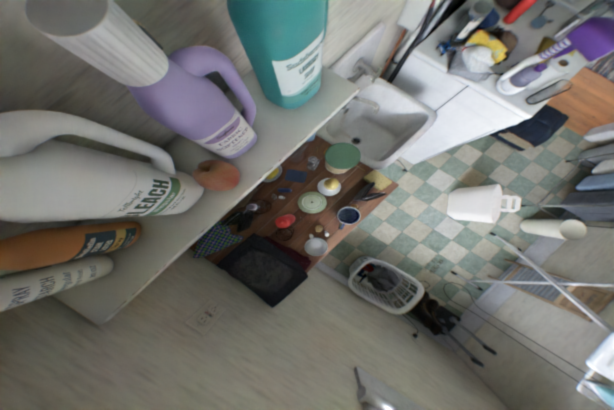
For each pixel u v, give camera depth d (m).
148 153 0.237
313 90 0.347
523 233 1.649
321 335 0.716
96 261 0.329
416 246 1.641
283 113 0.369
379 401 0.533
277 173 0.739
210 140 0.266
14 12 0.154
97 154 0.199
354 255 1.636
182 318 0.466
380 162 0.790
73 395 0.267
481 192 1.344
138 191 0.227
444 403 0.755
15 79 0.180
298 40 0.224
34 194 0.153
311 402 0.452
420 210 1.658
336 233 0.739
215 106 0.220
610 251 1.254
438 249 1.640
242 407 0.366
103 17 0.119
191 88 0.193
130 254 0.354
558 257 1.444
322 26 0.238
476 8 0.662
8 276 0.242
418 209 1.659
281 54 0.232
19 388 0.248
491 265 1.634
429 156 1.417
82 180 0.170
